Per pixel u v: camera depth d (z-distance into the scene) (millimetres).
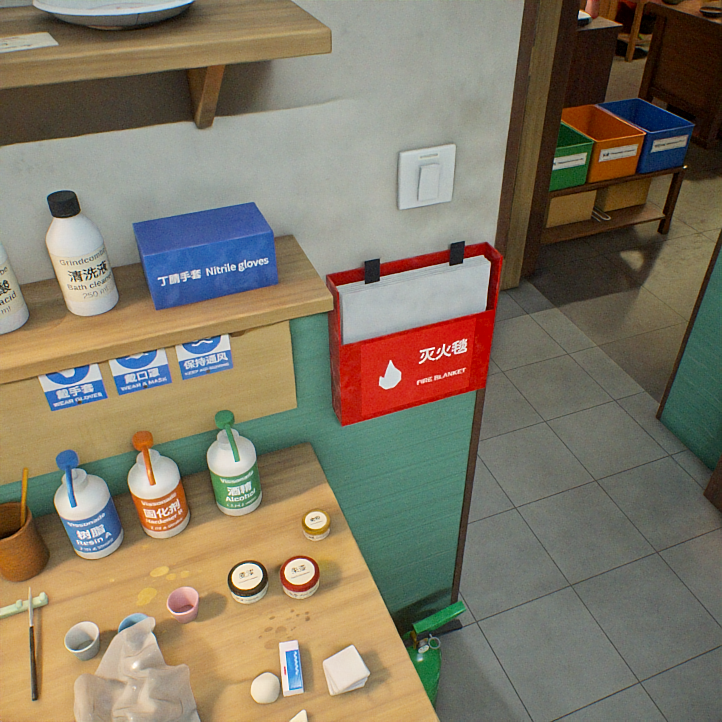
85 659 912
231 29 631
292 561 1000
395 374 1145
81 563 1031
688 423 2368
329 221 987
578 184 3188
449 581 1710
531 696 1736
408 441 1337
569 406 2564
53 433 998
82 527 986
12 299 775
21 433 978
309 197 953
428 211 1040
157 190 868
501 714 1701
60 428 997
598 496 2233
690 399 2332
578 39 3297
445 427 1354
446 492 1483
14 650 926
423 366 1158
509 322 2975
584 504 2208
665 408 2459
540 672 1783
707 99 4379
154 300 815
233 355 1036
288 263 909
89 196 841
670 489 2257
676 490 2253
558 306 3069
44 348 768
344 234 1009
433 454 1390
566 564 2035
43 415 974
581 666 1796
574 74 3402
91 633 928
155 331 793
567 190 3163
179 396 1043
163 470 1009
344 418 1161
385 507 1433
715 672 1784
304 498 1128
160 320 810
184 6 623
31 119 769
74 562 1033
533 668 1792
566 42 2624
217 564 1030
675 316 3011
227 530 1078
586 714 1702
